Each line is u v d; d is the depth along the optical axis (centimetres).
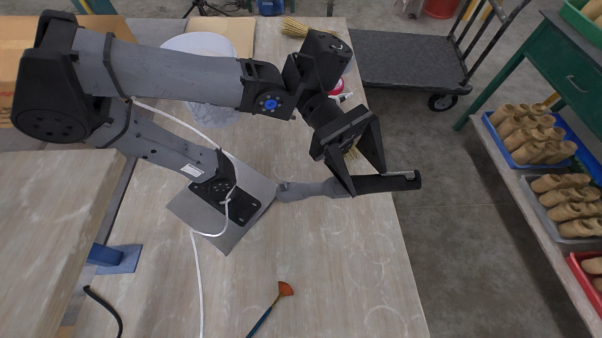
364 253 55.5
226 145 70.4
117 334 46.4
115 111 31.9
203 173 45.1
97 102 31.4
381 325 48.3
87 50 24.4
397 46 183.9
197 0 189.1
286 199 43.2
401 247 56.5
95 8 89.0
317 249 55.7
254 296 50.3
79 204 19.2
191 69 29.2
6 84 61.6
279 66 90.2
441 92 162.0
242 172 64.8
